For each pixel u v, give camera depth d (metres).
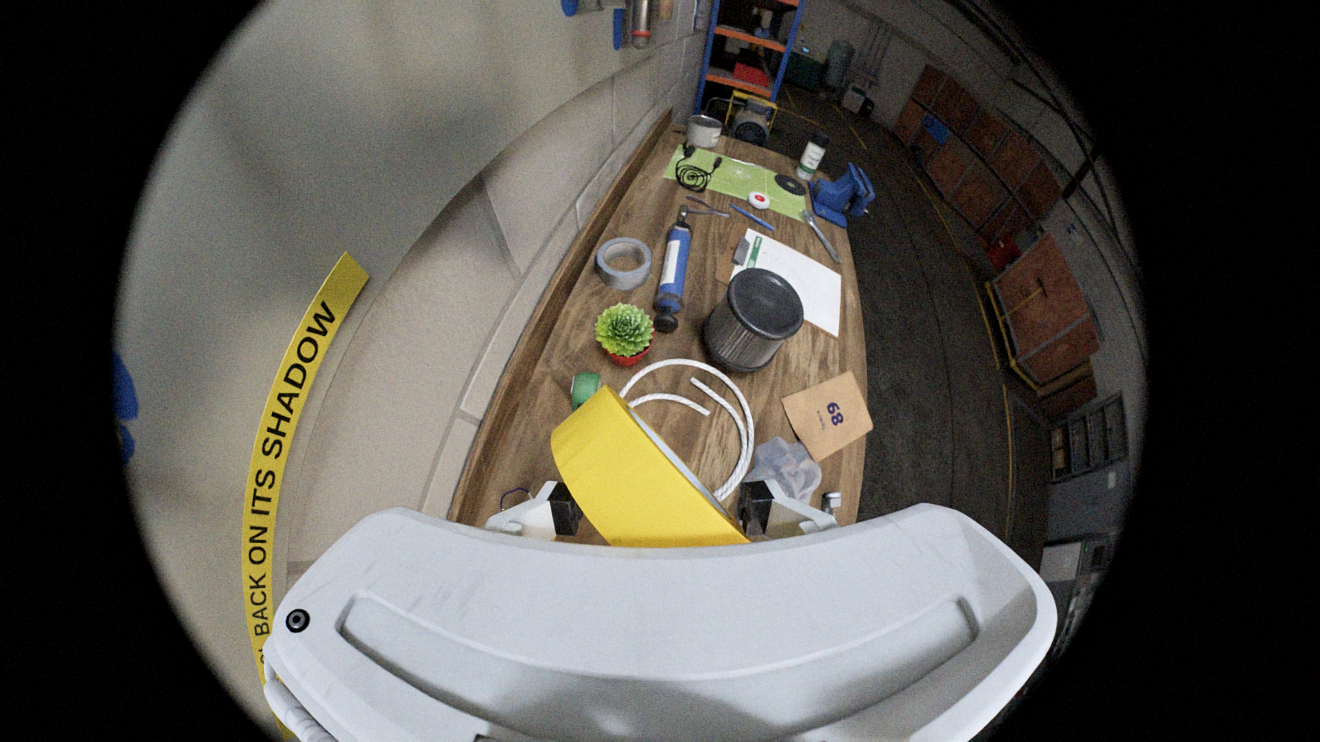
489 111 0.194
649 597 0.052
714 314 0.498
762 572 0.055
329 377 0.140
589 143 0.445
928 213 2.656
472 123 0.184
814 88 4.315
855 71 3.631
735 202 0.737
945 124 2.710
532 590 0.053
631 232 0.664
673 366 0.539
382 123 0.107
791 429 0.500
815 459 0.455
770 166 0.850
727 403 0.505
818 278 0.641
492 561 0.060
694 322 0.576
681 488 0.094
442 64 0.116
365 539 0.056
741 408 0.513
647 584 0.056
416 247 0.204
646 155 0.782
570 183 0.445
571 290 0.586
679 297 0.536
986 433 1.384
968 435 1.383
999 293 1.726
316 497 0.135
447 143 0.172
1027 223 1.734
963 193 2.598
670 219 0.689
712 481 0.463
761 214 0.725
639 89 0.541
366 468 0.197
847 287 0.645
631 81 0.476
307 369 0.118
